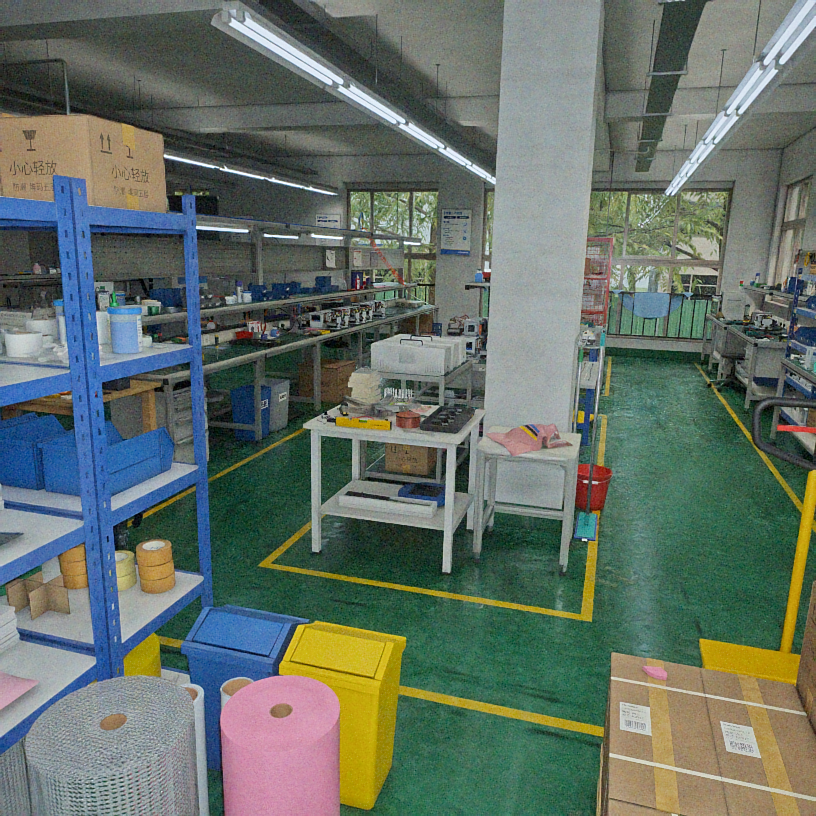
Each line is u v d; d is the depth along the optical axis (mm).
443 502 3809
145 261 5217
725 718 1770
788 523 4358
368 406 3778
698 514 4470
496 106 7323
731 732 1717
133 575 2264
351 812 2023
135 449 2042
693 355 11297
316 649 2014
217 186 11195
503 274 3898
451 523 3473
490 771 2198
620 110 6992
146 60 6289
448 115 7483
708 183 10714
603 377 9527
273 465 5261
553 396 3961
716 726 1739
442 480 4478
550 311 3866
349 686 1923
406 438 3414
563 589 3415
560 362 3909
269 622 2109
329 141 10655
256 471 5109
